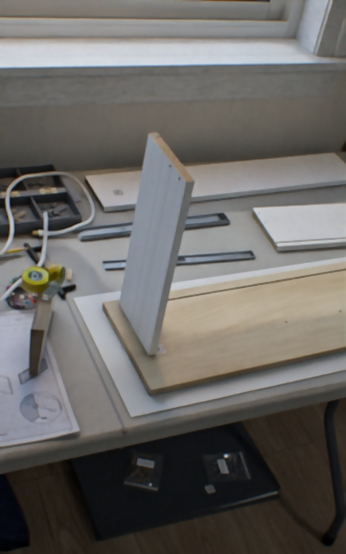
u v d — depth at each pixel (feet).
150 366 4.580
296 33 6.609
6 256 5.183
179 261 5.450
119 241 5.522
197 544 6.629
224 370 4.664
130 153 6.368
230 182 6.278
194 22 6.176
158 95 6.059
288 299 5.275
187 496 6.838
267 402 4.643
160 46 6.026
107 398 4.418
